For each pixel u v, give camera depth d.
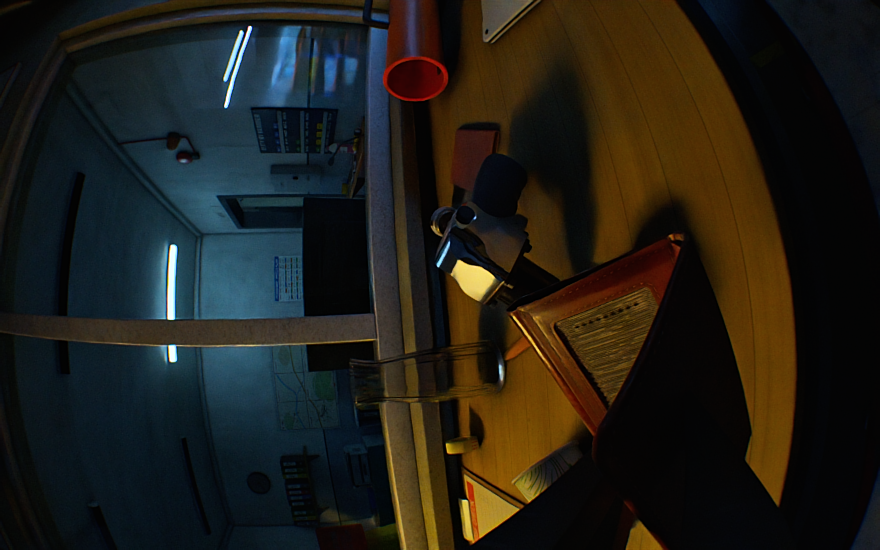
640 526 0.209
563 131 0.327
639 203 0.245
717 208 0.179
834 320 0.451
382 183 0.739
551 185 0.353
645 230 0.241
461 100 0.562
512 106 0.414
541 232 0.373
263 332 0.588
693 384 0.069
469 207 0.306
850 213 0.400
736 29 0.617
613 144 0.266
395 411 0.645
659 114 0.215
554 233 0.352
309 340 0.618
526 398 0.400
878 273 0.254
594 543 0.056
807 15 0.119
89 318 0.434
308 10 0.768
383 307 0.683
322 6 0.787
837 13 0.081
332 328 0.639
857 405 0.324
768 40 0.523
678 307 0.071
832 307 0.461
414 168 0.678
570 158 0.321
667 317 0.068
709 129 0.176
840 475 0.298
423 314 0.622
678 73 0.190
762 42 0.546
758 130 0.174
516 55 0.393
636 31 0.217
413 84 0.622
